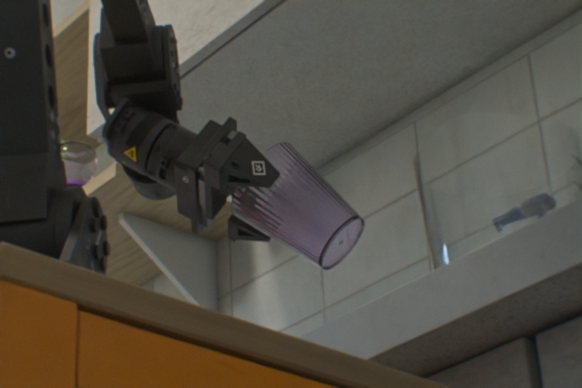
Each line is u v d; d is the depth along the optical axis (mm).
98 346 539
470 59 1718
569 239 715
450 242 1687
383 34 1659
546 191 1587
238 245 2037
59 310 529
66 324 529
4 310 510
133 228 1985
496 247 755
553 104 1617
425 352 805
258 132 1849
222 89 1749
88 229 831
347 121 1836
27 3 860
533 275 728
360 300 1788
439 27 1652
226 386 581
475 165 1691
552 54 1641
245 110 1797
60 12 2762
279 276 1938
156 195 1336
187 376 567
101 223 867
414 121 1804
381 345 805
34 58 856
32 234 826
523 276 733
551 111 1616
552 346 765
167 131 1255
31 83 855
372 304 821
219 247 2074
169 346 567
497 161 1663
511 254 744
